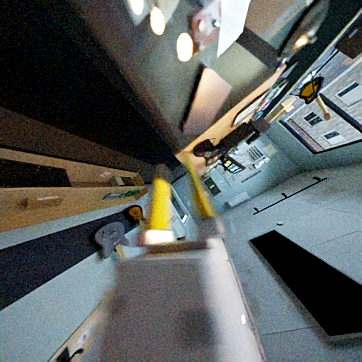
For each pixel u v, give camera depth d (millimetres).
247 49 349
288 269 1061
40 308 563
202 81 167
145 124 1061
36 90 511
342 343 597
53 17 393
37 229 716
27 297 551
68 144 810
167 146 1678
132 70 132
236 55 361
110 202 1332
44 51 439
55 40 432
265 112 2367
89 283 768
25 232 668
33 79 481
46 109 585
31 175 683
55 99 572
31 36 399
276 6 797
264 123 1601
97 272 841
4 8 339
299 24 196
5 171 593
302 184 2362
